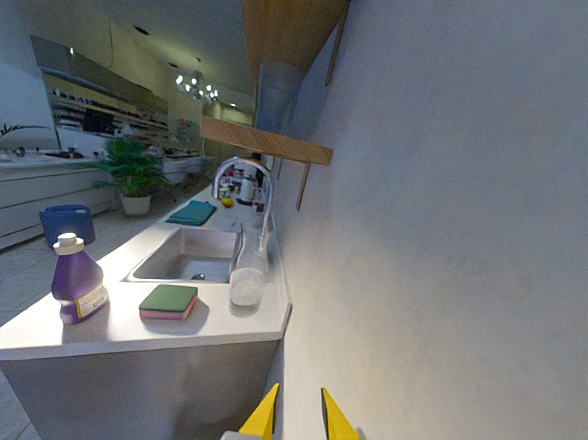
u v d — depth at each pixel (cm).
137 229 199.5
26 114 193.2
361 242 16.2
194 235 70.1
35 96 198.6
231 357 35.9
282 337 37.5
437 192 10.1
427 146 11.1
